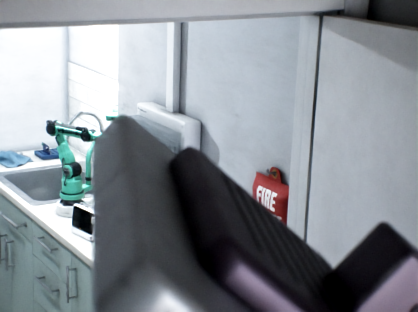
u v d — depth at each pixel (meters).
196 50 2.462
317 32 1.848
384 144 1.673
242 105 2.298
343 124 1.767
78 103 4.804
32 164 4.612
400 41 1.603
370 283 0.511
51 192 4.585
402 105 1.619
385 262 0.514
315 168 1.863
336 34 1.751
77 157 4.770
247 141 2.299
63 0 1.455
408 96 1.603
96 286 0.380
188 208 0.486
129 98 2.865
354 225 1.778
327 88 1.795
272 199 2.175
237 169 2.359
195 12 1.600
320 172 1.850
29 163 4.629
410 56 1.587
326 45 1.781
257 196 2.229
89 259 3.391
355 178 1.757
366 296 0.508
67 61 4.860
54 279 3.809
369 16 1.846
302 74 1.928
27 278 4.118
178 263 0.391
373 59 1.669
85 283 3.510
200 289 0.383
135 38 2.772
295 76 2.087
